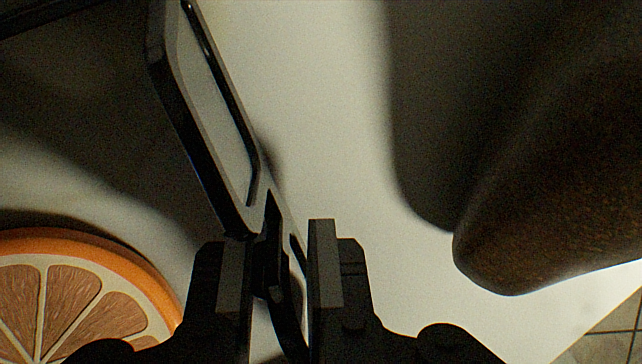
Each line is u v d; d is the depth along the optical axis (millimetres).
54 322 188
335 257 171
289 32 189
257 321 211
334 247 175
